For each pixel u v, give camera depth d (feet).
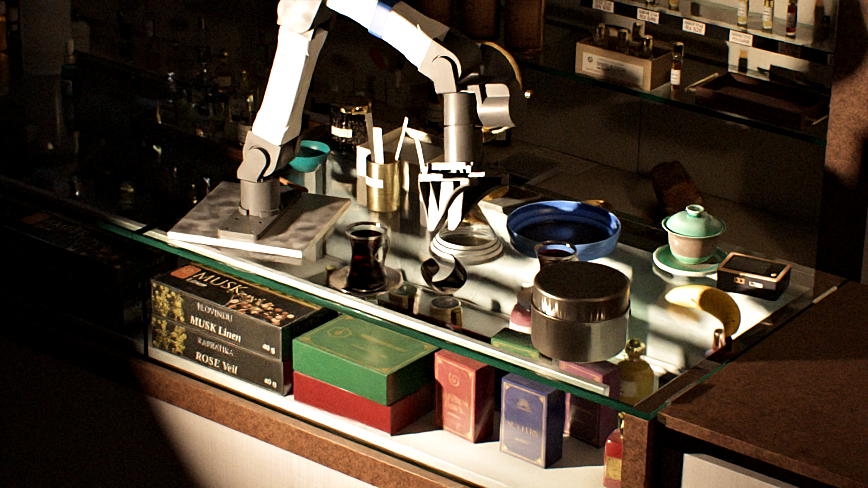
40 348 12.747
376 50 16.684
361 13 11.289
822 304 11.345
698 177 15.685
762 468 11.379
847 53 13.676
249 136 11.843
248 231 11.837
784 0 14.844
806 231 15.130
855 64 13.666
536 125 16.398
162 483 12.493
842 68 13.728
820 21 14.730
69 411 12.790
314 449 11.652
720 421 10.208
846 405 10.371
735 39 14.666
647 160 15.901
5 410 13.143
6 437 13.217
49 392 12.846
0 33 14.498
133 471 12.612
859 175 13.886
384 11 11.217
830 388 10.521
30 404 12.985
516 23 15.260
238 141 13.140
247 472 12.042
